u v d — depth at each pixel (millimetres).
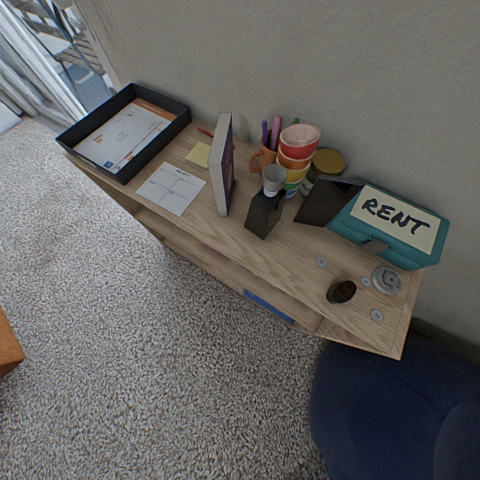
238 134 570
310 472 861
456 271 536
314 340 1065
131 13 448
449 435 552
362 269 416
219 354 1044
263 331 1085
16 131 1753
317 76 350
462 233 438
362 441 574
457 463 550
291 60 352
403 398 589
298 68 356
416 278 407
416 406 563
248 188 503
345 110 369
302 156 334
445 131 315
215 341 1069
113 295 1173
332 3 272
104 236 1329
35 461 887
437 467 510
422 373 607
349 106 360
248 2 320
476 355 854
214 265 810
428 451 507
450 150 331
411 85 294
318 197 356
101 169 496
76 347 1067
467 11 222
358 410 631
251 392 977
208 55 429
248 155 548
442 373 597
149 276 1216
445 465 532
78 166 602
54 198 1459
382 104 331
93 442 910
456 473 541
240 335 1079
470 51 242
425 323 874
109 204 1431
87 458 889
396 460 523
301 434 912
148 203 489
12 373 1023
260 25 336
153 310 1137
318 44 314
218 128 333
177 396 975
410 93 302
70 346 1069
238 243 443
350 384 720
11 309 1149
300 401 960
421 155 360
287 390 978
